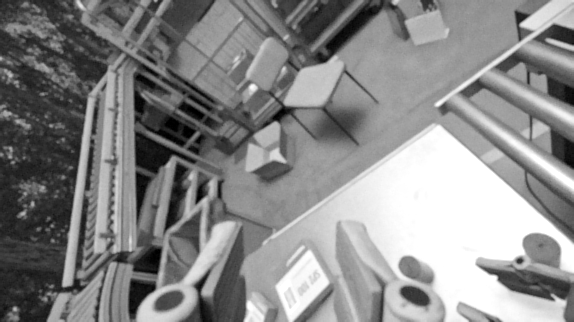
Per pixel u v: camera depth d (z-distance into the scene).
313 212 0.598
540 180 0.358
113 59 2.621
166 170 2.340
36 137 2.149
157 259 2.263
